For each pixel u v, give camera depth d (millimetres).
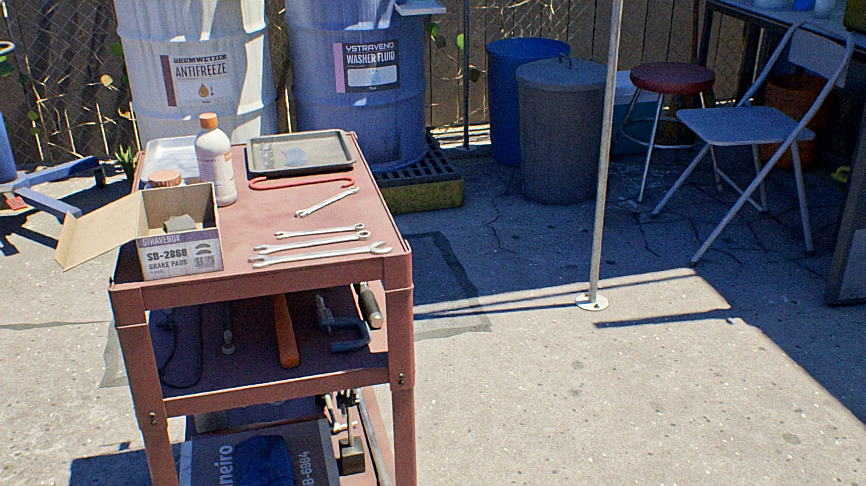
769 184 3573
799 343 2486
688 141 3923
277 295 1568
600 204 2538
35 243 3183
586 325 2593
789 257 2974
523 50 3891
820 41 2841
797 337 2514
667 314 2644
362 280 1318
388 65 3196
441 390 2307
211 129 1447
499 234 3183
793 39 2982
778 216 3283
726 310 2659
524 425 2166
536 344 2503
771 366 2383
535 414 2206
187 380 1380
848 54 2641
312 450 1733
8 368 2442
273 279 1280
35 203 3157
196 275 1270
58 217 3101
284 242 1366
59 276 2943
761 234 3143
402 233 3206
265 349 1458
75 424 2205
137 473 2032
